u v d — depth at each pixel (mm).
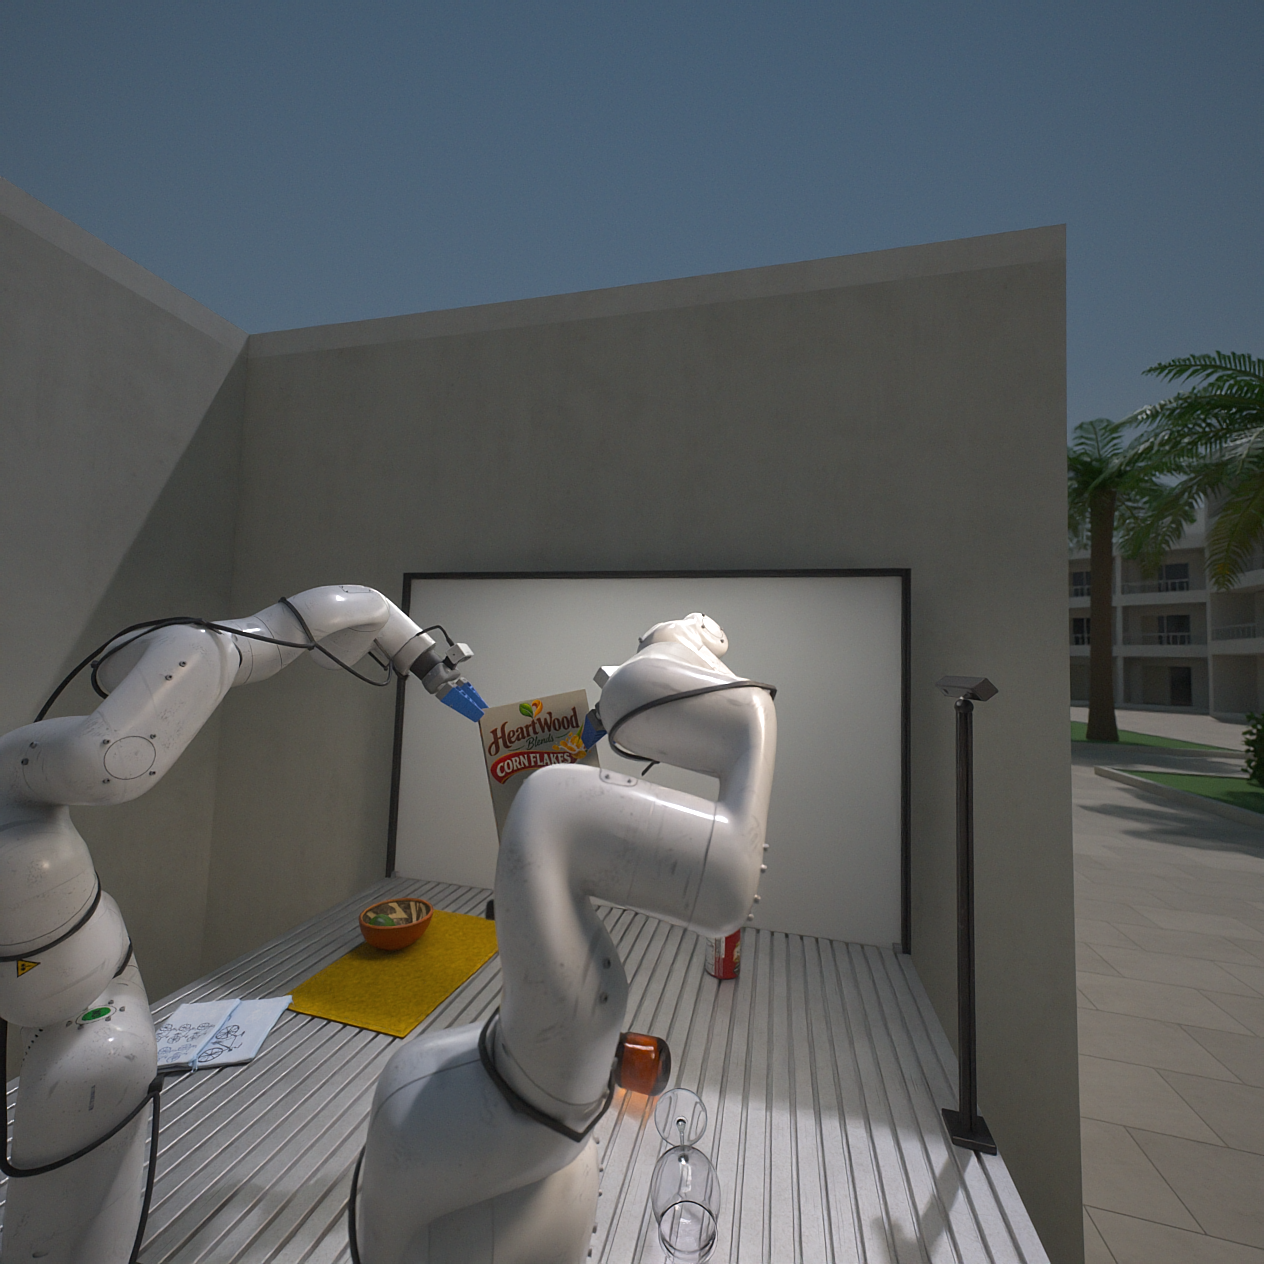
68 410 1752
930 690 1634
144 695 552
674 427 1871
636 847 367
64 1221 523
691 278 1892
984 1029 1548
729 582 1653
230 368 2257
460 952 1385
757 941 1522
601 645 1737
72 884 539
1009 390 1637
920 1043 1114
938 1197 806
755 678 1616
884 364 1725
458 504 2048
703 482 1836
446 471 2069
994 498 1628
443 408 2090
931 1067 1048
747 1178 809
